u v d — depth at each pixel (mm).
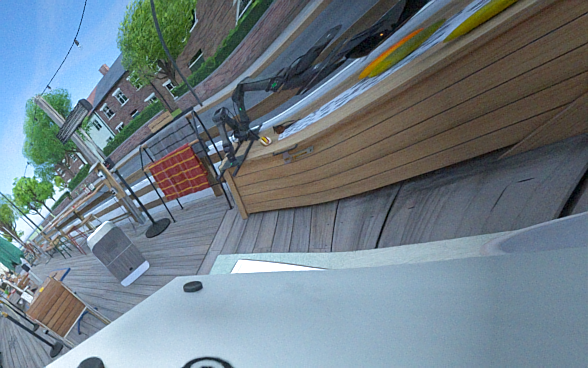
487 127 678
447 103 661
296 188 1029
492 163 707
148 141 1975
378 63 745
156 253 2407
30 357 3316
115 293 2557
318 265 313
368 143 735
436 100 660
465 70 632
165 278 1992
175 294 60
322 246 888
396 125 697
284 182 1070
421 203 718
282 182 1082
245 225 1550
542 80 633
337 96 814
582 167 625
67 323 1699
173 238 2322
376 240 718
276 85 874
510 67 626
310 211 1051
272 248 1219
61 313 1658
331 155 795
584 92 640
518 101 651
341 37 841
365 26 821
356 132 727
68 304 1744
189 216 2342
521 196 629
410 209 722
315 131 767
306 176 923
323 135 752
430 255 223
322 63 787
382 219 749
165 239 2446
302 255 357
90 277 3538
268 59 907
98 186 3240
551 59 622
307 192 988
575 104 644
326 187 892
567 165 638
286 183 1063
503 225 603
